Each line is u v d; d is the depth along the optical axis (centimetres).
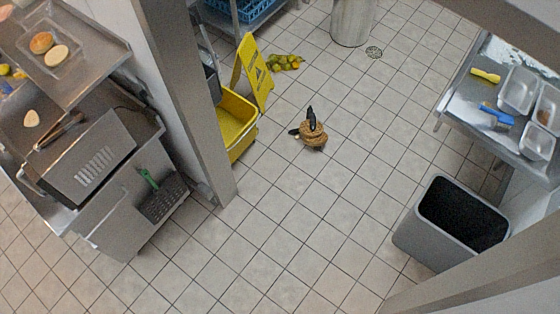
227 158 211.3
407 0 347.4
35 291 226.4
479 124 175.1
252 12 287.9
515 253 85.1
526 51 40.5
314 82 300.7
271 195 257.2
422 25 331.0
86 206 159.2
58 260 236.9
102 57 131.5
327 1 346.1
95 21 135.4
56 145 135.9
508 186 237.9
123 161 168.8
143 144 172.7
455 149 270.6
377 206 251.8
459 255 187.6
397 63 309.3
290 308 222.8
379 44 319.4
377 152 270.7
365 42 318.7
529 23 37.5
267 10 301.4
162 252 240.0
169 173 206.8
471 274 108.0
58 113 142.9
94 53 132.7
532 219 164.9
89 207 161.3
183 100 145.0
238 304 224.4
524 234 86.5
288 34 325.9
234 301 225.2
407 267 232.1
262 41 322.5
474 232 210.2
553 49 37.5
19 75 196.2
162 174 201.1
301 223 247.7
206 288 229.1
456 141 273.8
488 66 192.6
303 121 273.8
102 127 144.7
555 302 74.9
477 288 97.0
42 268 234.0
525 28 38.4
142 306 223.7
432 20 334.4
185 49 128.4
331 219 248.5
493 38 217.6
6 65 195.0
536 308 83.0
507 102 169.2
